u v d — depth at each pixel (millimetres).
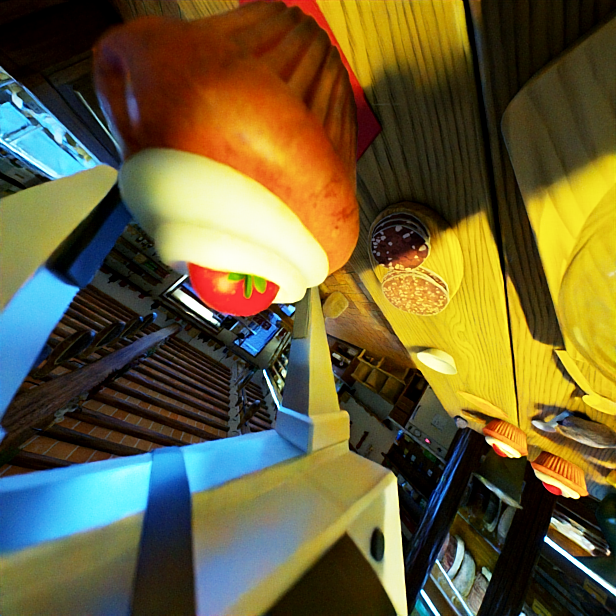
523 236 128
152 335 3309
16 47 828
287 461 52
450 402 533
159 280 4449
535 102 75
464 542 1527
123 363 2220
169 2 769
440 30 86
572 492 317
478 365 291
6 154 1313
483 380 317
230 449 55
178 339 4609
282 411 73
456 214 146
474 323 226
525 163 90
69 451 1421
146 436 1953
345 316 2707
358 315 2321
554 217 98
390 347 2478
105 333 1815
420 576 1054
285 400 75
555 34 70
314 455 59
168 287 4559
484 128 104
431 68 97
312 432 58
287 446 61
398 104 117
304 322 78
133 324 2267
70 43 915
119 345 2827
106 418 1788
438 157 125
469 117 102
